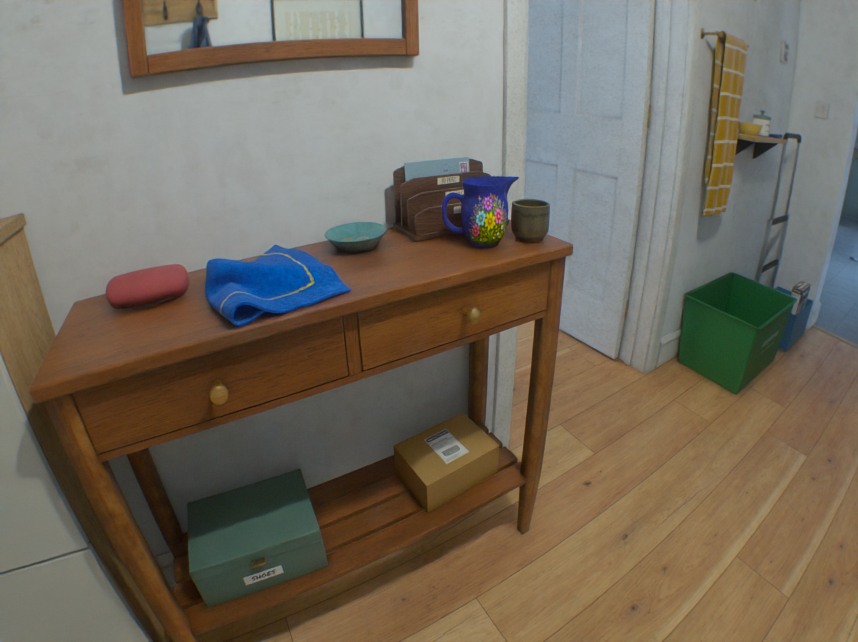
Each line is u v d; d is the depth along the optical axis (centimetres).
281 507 95.0
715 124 160.3
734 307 218.2
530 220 90.4
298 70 84.4
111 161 71.5
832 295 270.7
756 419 162.8
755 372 184.9
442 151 108.0
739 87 156.4
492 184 91.7
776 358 202.2
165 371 59.4
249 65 79.1
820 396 170.9
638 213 182.4
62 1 57.1
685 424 165.0
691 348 195.8
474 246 91.0
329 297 71.0
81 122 66.2
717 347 182.3
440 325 83.0
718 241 202.1
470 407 138.5
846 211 514.2
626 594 106.1
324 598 109.4
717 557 111.3
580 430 167.0
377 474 121.2
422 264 82.9
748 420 162.9
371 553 98.5
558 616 103.0
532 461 113.8
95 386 54.2
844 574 96.1
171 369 59.8
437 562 119.9
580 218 208.9
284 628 101.0
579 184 204.2
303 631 100.7
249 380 67.0
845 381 178.7
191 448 99.0
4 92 56.7
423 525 105.7
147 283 69.2
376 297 72.2
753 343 165.5
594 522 128.7
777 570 103.2
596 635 97.2
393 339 78.6
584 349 219.5
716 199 169.8
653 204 173.9
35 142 62.6
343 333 73.2
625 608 102.5
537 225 90.8
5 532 55.2
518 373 203.3
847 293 273.7
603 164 187.8
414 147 103.9
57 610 63.9
